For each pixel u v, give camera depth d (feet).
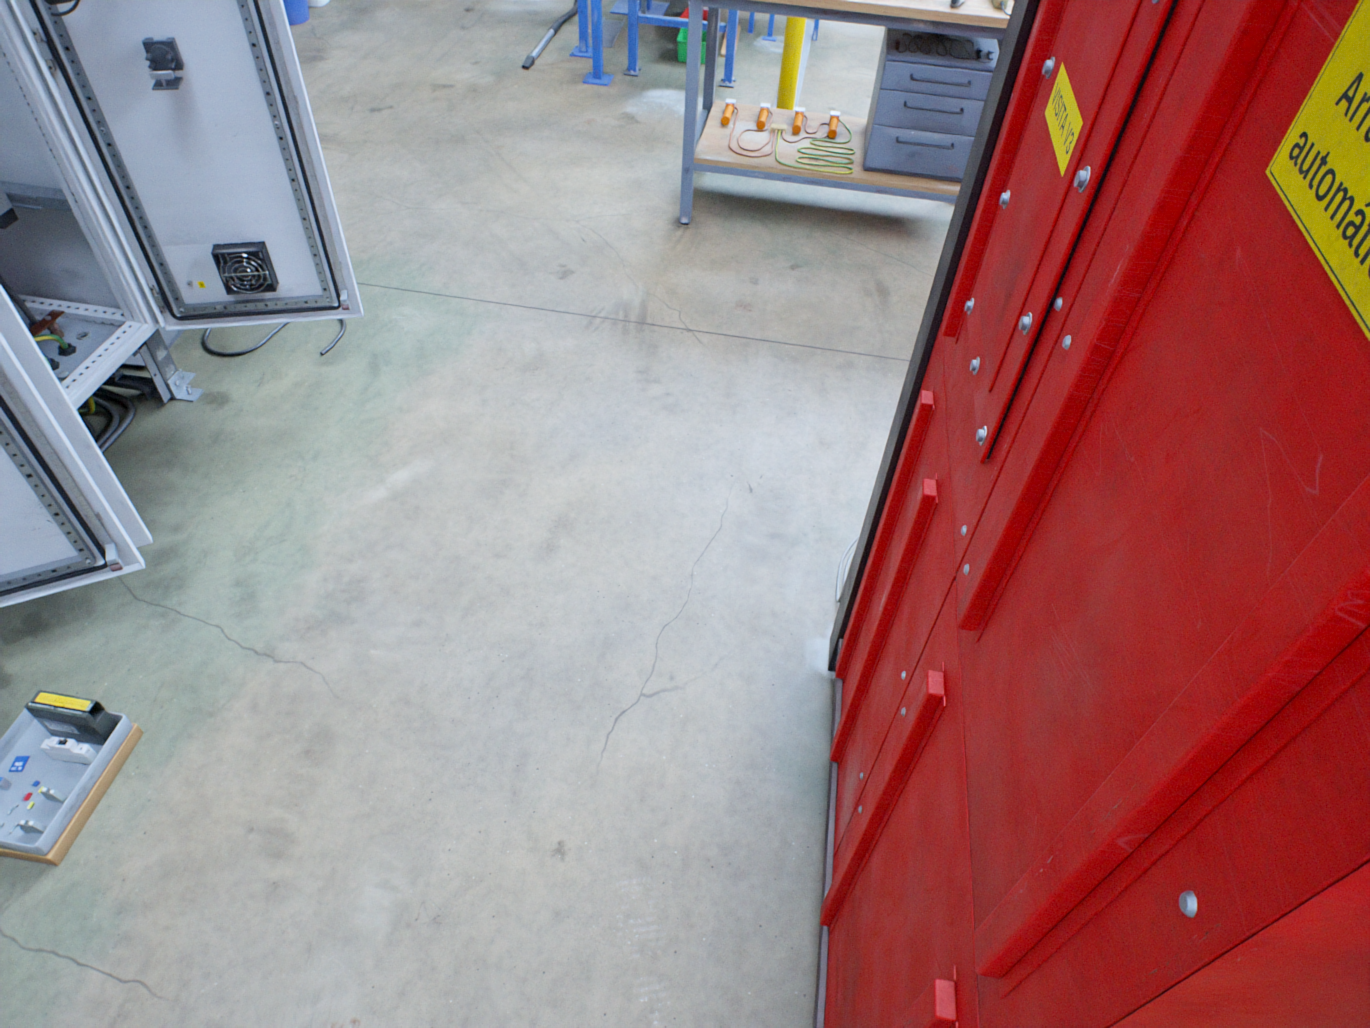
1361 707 1.009
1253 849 1.167
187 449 7.579
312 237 7.243
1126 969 1.453
